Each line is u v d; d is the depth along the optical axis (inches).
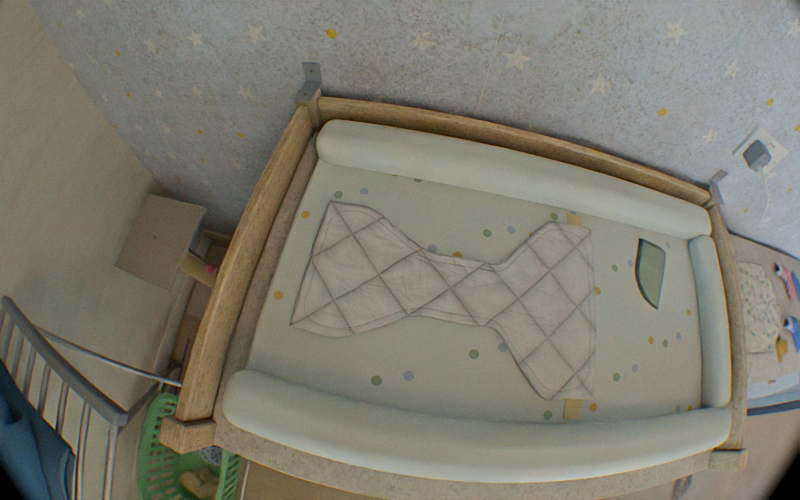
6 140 12.44
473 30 13.55
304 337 13.04
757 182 13.92
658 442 8.67
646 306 13.71
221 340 12.49
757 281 16.53
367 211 15.77
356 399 11.83
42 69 14.47
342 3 13.40
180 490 30.15
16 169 14.37
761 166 11.26
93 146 24.61
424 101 18.57
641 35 10.48
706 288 13.10
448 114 17.71
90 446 21.47
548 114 17.00
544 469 8.88
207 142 26.82
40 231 18.46
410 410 11.66
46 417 15.62
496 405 11.71
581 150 16.91
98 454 22.45
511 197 16.88
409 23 13.95
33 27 11.27
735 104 10.46
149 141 28.34
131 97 21.72
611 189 15.41
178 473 32.34
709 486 26.36
